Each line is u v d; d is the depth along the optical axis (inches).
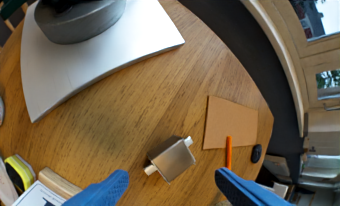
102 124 5.21
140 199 5.48
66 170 3.92
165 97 6.78
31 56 2.80
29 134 2.99
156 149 5.86
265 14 9.30
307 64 11.30
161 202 5.98
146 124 6.19
